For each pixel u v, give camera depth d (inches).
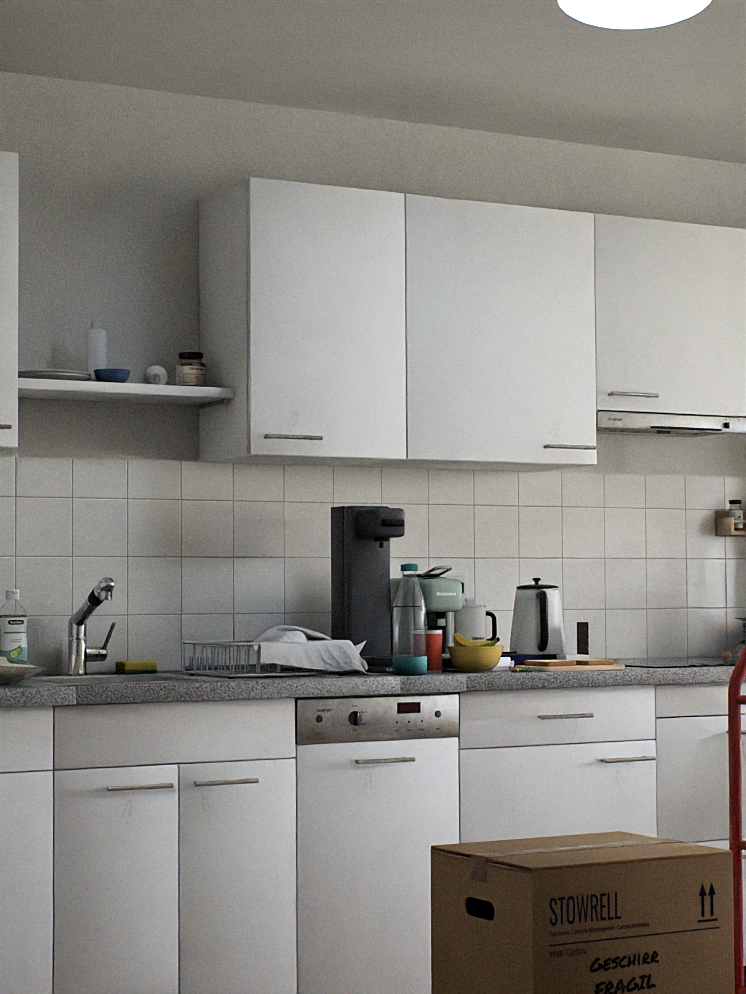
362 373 199.85
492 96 207.79
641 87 204.44
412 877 188.59
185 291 205.05
